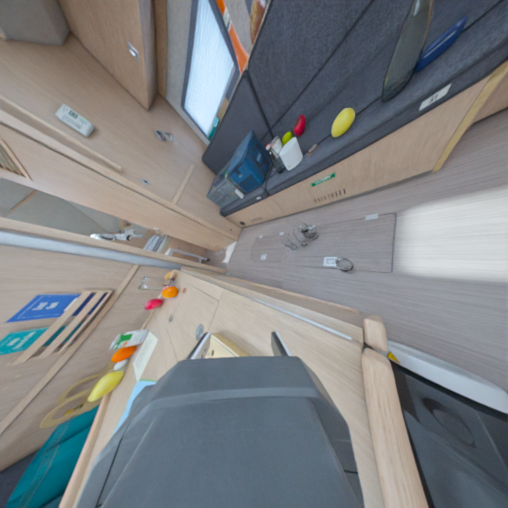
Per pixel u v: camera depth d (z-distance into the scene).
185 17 0.972
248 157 0.948
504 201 0.592
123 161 1.082
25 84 0.901
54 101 0.941
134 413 0.072
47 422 0.874
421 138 0.630
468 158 0.701
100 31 0.961
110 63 1.051
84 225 2.430
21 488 0.696
